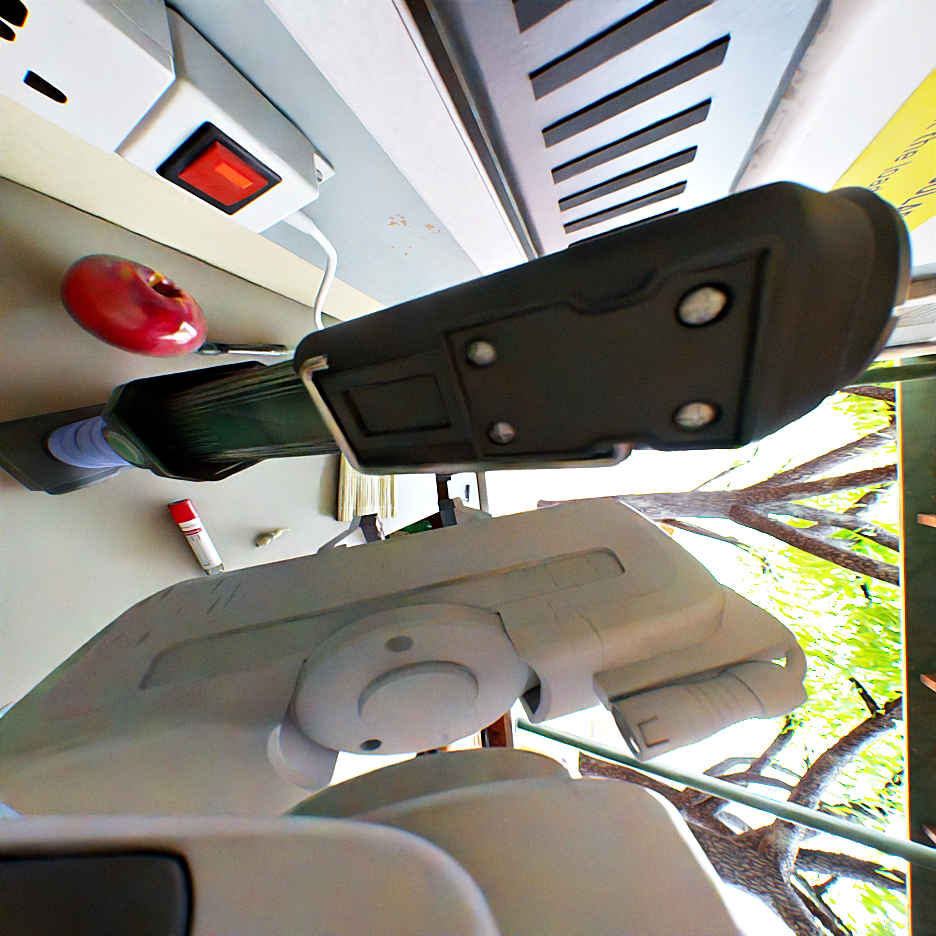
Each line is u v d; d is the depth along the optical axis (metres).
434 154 0.153
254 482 0.300
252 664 0.081
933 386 1.281
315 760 0.080
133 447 0.101
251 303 0.309
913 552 1.353
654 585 0.088
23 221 0.189
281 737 0.071
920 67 0.072
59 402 0.197
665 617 0.079
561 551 0.109
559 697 0.080
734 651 0.079
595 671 0.079
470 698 0.083
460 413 0.051
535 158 0.091
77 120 0.120
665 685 0.076
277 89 0.140
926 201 0.117
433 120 0.137
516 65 0.068
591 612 0.082
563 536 0.118
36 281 0.192
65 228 0.204
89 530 0.204
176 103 0.117
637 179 0.101
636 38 0.065
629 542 0.109
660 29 0.063
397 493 0.495
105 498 0.211
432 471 0.060
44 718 0.067
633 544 0.107
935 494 1.309
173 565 0.241
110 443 0.103
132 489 0.224
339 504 0.379
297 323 0.354
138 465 0.108
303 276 0.311
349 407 0.060
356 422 0.061
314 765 0.079
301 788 0.074
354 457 0.066
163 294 0.204
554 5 0.059
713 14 0.062
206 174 0.142
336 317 0.410
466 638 0.077
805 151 0.092
